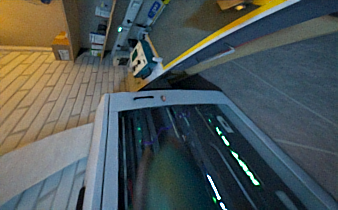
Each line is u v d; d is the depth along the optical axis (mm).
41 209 513
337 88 584
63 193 537
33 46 946
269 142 636
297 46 648
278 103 670
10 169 520
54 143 577
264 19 264
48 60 920
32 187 530
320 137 605
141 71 621
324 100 598
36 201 519
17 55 890
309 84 619
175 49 465
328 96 593
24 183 508
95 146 417
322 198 553
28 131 613
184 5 464
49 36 877
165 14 592
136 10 730
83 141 605
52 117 664
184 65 489
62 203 526
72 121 675
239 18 286
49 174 527
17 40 867
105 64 1093
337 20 526
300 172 590
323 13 284
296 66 643
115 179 324
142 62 604
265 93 700
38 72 826
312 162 622
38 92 734
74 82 843
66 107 712
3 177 510
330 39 604
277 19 282
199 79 1007
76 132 619
